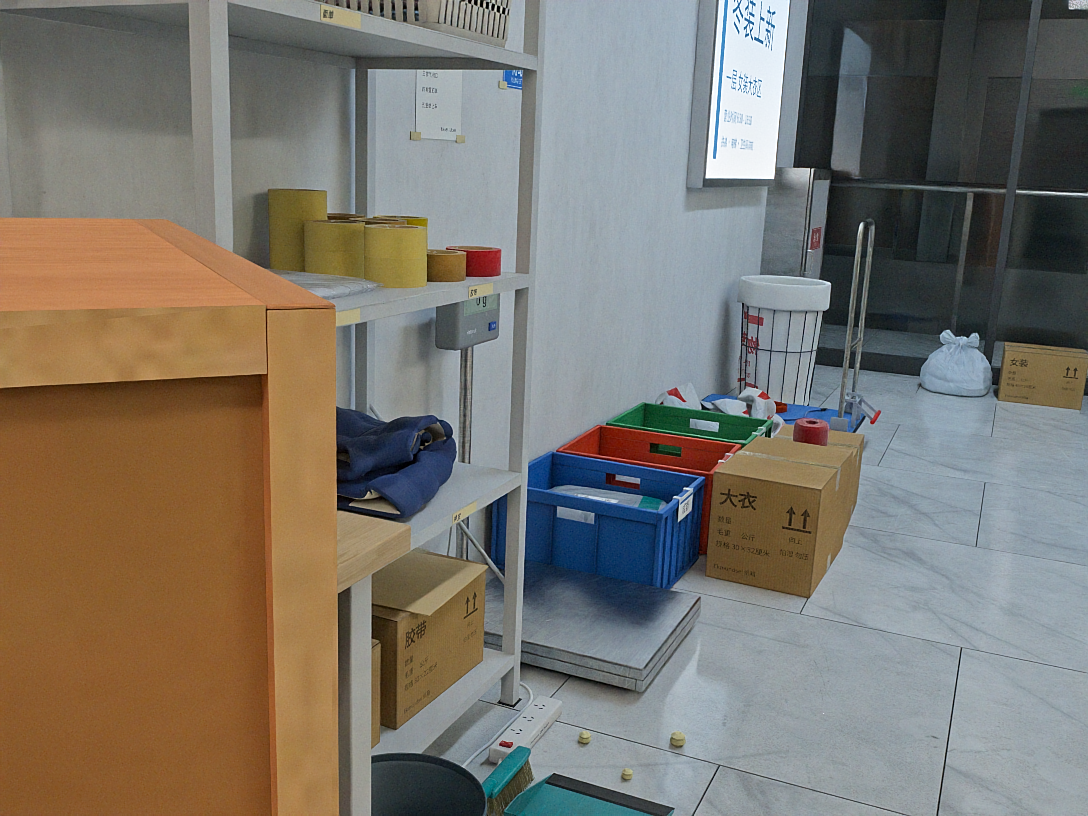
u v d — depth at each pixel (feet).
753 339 16.265
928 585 9.816
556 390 10.881
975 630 8.880
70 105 4.944
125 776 0.844
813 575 9.384
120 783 0.843
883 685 7.857
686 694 7.602
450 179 8.304
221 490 0.826
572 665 7.626
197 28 3.843
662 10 12.280
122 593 0.809
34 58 4.731
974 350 18.496
